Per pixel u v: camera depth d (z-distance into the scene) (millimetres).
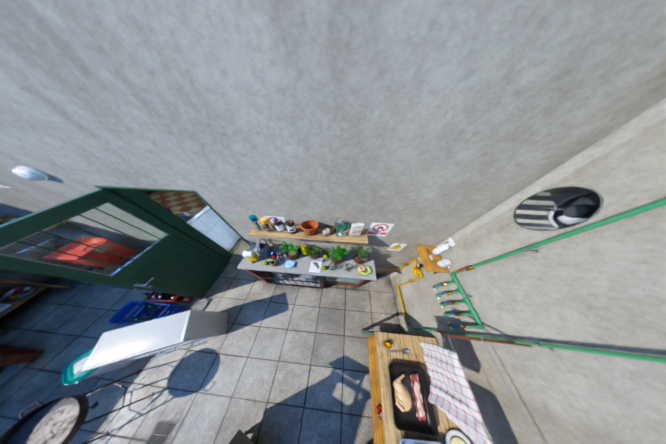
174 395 1582
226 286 2472
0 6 467
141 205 1478
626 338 523
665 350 462
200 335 1584
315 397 1578
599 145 628
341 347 1889
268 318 2126
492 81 511
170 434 1402
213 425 1441
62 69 587
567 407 627
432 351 890
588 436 572
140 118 720
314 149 776
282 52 497
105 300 2295
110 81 606
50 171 1104
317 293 2396
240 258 2890
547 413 679
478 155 728
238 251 3016
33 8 464
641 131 542
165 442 1370
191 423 1449
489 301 978
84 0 443
